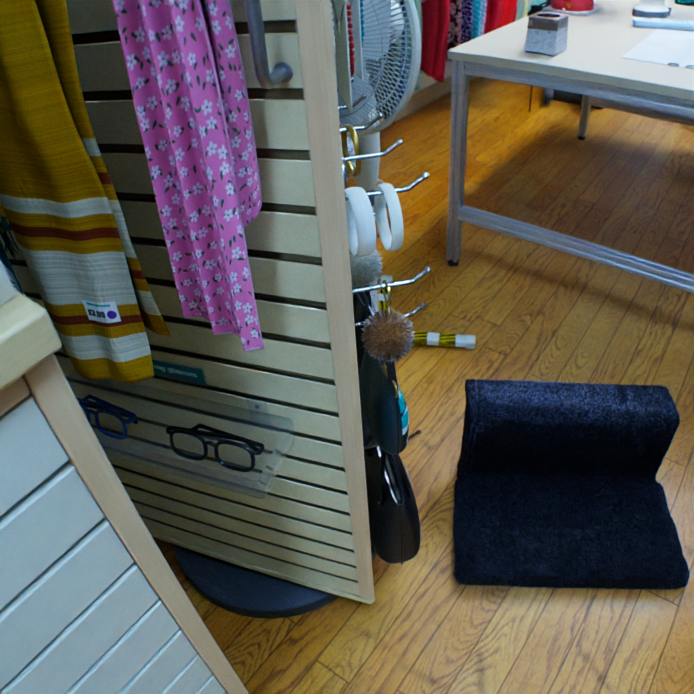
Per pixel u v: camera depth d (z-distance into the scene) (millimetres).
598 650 995
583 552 1094
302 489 852
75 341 616
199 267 515
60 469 411
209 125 432
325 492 837
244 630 1080
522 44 1533
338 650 1041
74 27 481
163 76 408
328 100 457
